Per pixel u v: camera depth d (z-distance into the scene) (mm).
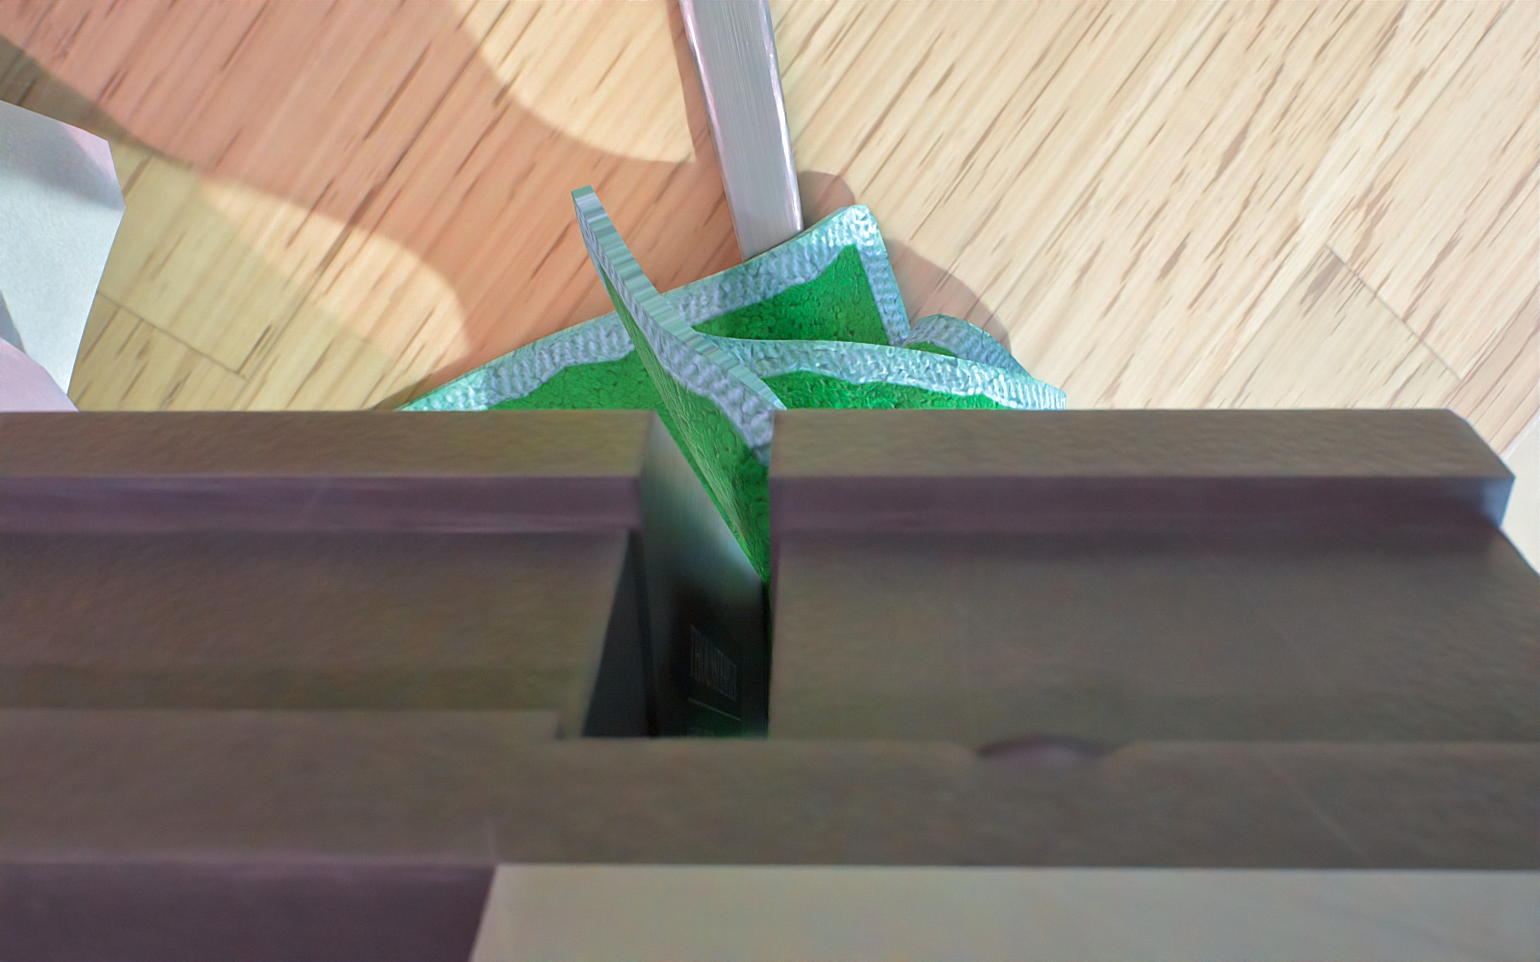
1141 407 213
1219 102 200
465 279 176
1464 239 221
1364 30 203
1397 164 212
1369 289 218
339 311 172
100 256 150
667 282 184
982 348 184
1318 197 210
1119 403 211
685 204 181
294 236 168
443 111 168
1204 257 207
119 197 150
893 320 189
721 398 121
